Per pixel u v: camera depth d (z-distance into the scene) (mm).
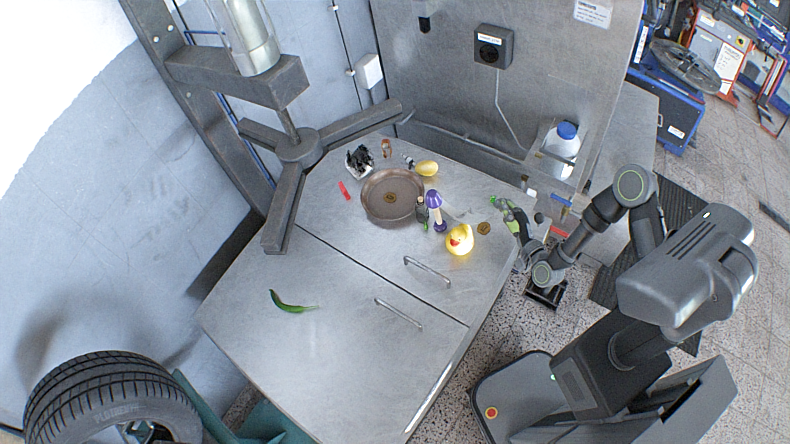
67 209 581
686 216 1704
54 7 325
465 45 1112
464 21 1027
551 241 1790
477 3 938
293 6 925
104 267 741
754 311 1285
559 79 987
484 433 1226
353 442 758
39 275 537
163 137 779
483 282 931
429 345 865
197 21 690
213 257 1132
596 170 1383
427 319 901
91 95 533
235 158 935
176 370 1023
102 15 452
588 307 1571
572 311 1577
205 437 824
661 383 483
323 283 996
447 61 1222
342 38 1145
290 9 923
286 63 443
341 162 1231
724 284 212
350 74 1283
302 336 921
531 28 902
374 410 796
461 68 1212
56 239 570
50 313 588
